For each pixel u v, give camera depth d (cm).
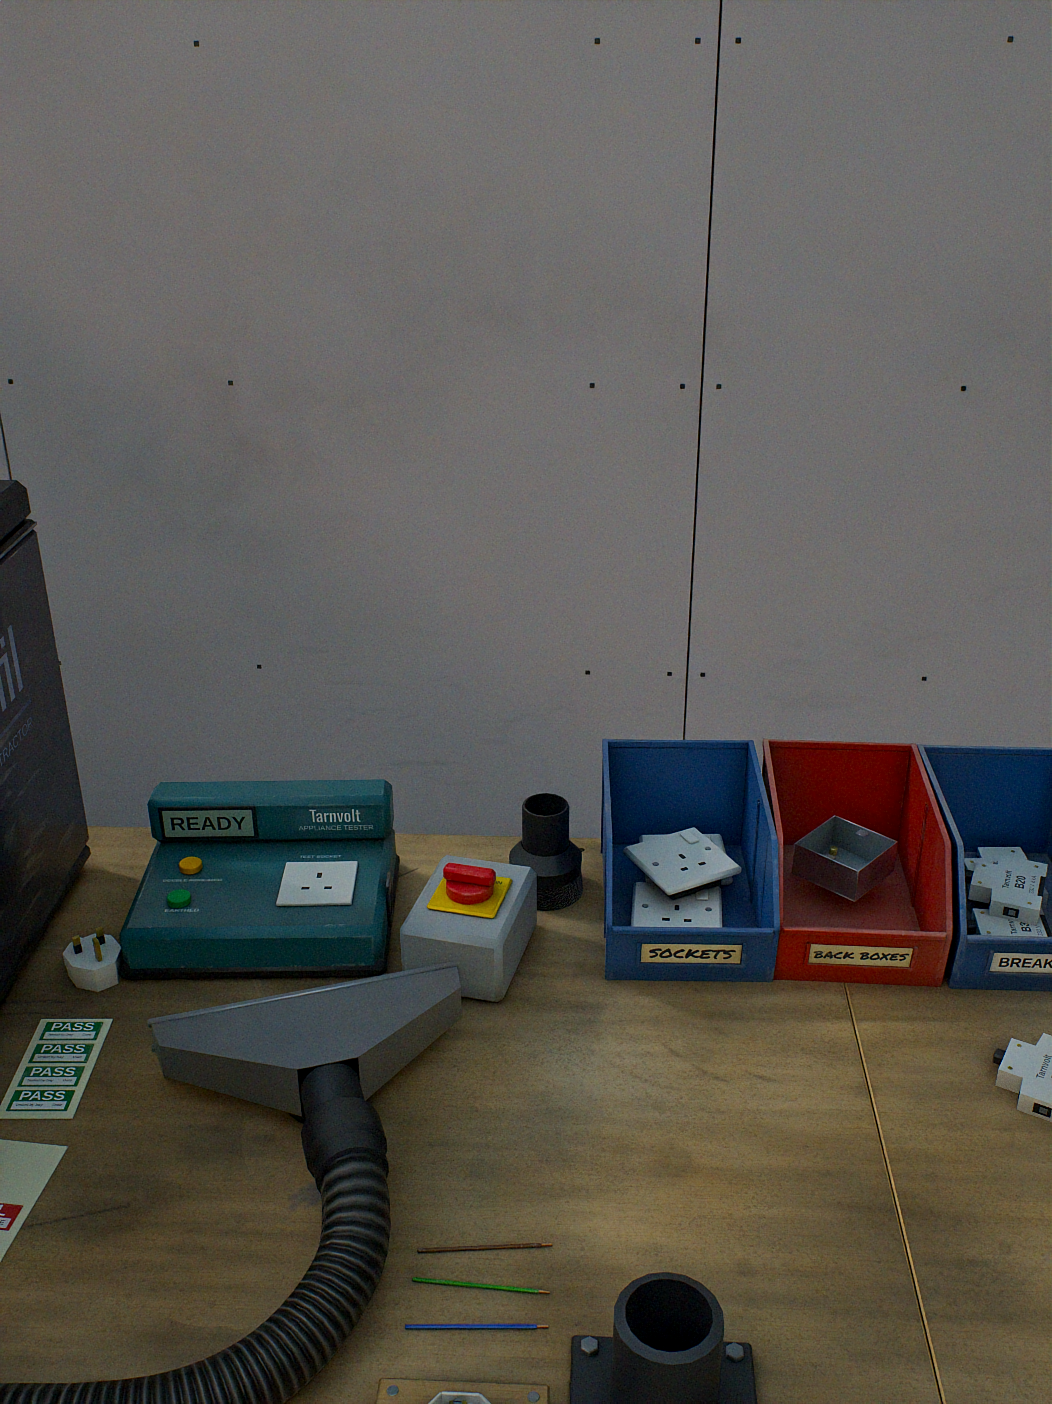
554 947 133.7
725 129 214.4
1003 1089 116.0
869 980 128.2
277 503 245.8
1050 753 141.3
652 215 220.7
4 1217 104.3
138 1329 95.6
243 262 227.4
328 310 230.2
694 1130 112.1
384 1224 96.9
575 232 222.5
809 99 211.9
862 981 128.3
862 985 128.3
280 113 216.9
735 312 226.7
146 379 237.1
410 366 233.6
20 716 127.4
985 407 231.4
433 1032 117.3
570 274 225.4
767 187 217.9
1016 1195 105.8
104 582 254.5
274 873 135.5
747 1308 96.9
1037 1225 103.2
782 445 236.1
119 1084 117.3
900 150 214.4
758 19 207.4
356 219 223.4
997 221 218.2
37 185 223.8
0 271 230.2
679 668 255.9
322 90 215.1
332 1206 97.4
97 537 250.6
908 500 239.2
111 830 153.0
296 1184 107.3
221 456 242.5
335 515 246.2
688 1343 90.0
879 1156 109.4
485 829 273.8
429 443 239.4
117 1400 85.5
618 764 144.7
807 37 208.1
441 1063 119.3
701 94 212.4
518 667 257.6
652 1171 108.2
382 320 230.4
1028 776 142.8
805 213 219.3
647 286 225.6
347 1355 93.7
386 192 221.3
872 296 224.4
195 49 213.5
